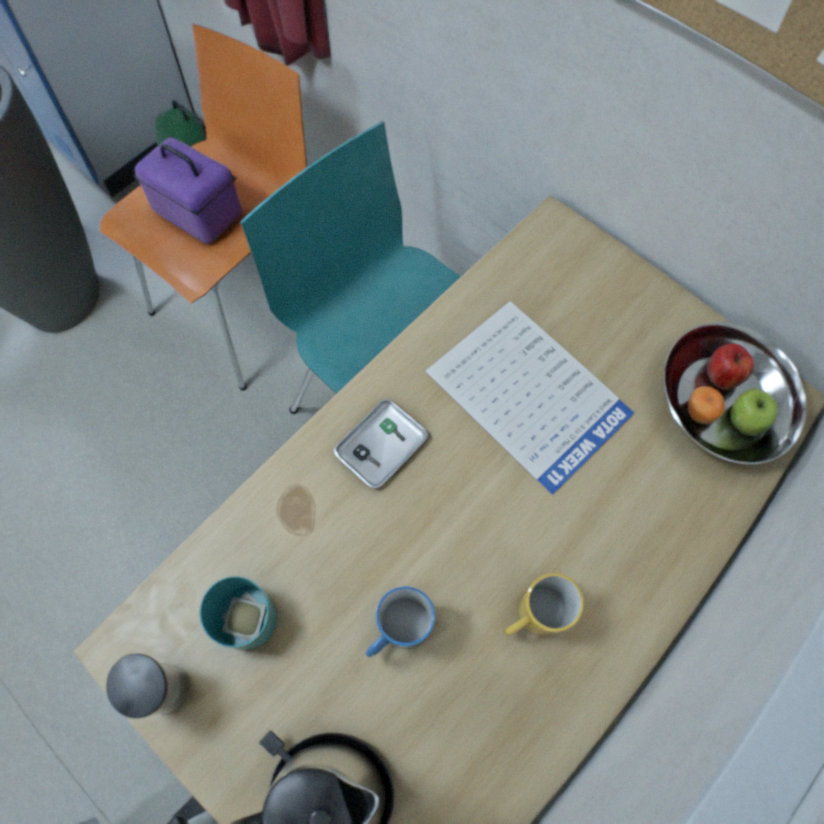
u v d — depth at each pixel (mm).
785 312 1072
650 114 994
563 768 863
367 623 950
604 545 996
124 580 1696
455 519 1014
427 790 853
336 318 1501
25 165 1442
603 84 1017
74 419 1890
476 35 1130
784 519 911
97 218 2208
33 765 1487
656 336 1147
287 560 988
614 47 948
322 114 1700
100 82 1879
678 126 972
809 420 1080
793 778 479
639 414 1085
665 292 1186
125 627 942
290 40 1408
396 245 1553
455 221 1631
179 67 2098
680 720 708
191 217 1489
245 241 1588
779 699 507
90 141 2000
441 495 1030
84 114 1912
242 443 1859
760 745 492
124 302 2059
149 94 2060
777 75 776
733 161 942
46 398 1919
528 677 917
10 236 1513
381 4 1234
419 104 1393
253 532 1005
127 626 943
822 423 1079
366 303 1523
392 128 1530
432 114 1388
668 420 1081
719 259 1105
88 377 1947
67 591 1680
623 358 1129
